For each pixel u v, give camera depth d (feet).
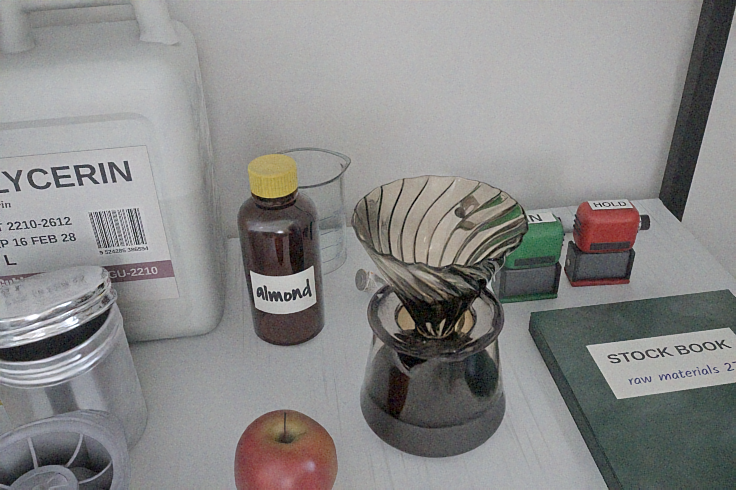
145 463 1.456
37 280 1.439
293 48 1.968
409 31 1.990
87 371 1.312
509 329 1.797
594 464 1.430
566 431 1.507
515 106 2.170
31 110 1.368
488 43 2.043
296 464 1.235
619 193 2.413
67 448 1.204
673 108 2.255
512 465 1.434
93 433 1.171
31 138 1.399
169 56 1.461
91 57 1.426
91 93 1.373
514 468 1.428
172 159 1.477
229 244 2.162
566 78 2.142
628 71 2.158
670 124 2.287
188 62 1.552
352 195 2.262
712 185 2.453
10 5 1.423
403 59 2.033
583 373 1.570
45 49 1.485
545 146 2.265
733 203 2.513
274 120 2.080
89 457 1.207
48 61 1.414
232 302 1.916
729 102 2.273
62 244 1.542
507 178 2.312
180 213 1.549
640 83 2.187
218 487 1.402
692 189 2.450
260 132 2.095
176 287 1.651
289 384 1.647
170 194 1.517
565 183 2.357
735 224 2.570
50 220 1.505
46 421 1.190
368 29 1.969
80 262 1.575
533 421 1.533
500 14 2.000
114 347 1.362
